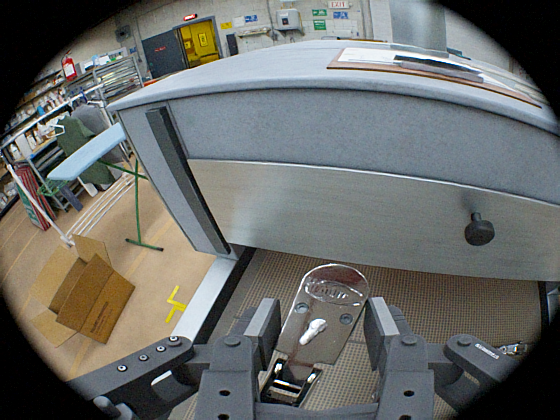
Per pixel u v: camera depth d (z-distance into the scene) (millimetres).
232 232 387
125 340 1120
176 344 68
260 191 296
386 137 203
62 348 1009
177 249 1632
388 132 198
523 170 166
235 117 231
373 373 297
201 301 417
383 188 240
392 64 208
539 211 181
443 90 142
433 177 218
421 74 172
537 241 210
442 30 372
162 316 1252
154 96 218
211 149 273
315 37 3497
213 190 319
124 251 1660
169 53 4228
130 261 1583
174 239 1704
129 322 1217
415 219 258
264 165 263
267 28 3512
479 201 209
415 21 370
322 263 469
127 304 1316
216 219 371
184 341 73
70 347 1028
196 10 3282
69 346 1033
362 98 181
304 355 88
